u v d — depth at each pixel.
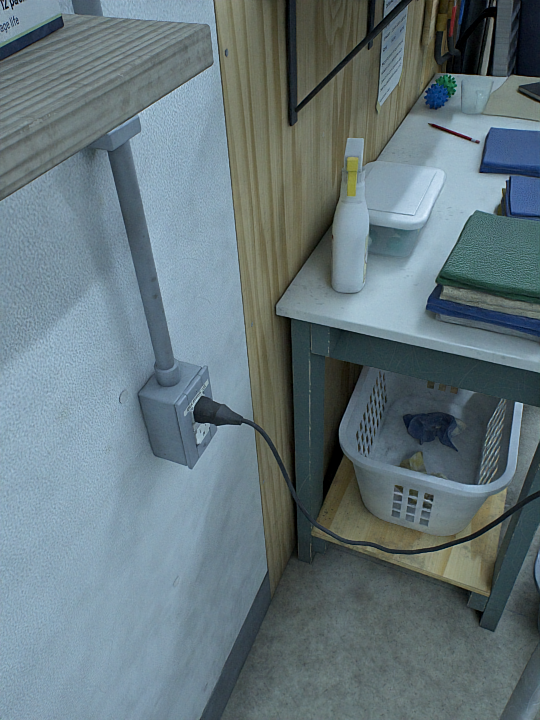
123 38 0.288
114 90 0.248
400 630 1.493
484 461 1.584
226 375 0.949
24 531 0.581
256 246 0.941
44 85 0.240
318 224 1.208
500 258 0.962
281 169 0.964
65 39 0.291
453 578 1.417
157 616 0.917
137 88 0.261
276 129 0.910
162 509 0.847
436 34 1.719
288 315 1.072
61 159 0.229
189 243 0.745
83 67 0.256
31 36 0.284
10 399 0.522
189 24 0.303
